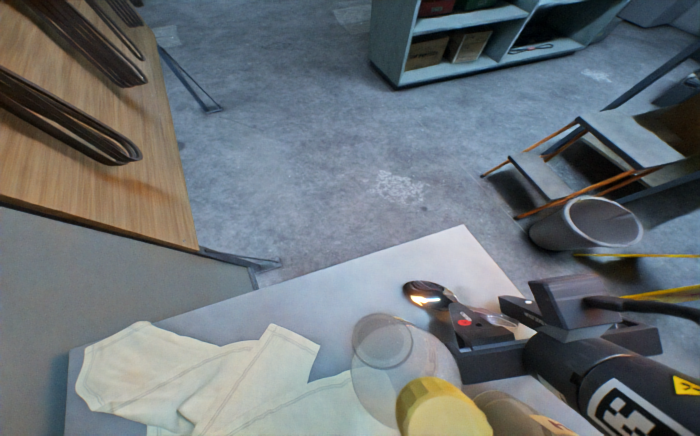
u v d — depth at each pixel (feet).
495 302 0.877
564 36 6.418
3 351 0.727
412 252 0.972
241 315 0.852
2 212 0.886
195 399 0.656
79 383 0.713
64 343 0.879
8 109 0.930
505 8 4.840
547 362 0.451
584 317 0.422
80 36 1.477
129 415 0.689
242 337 0.817
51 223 1.033
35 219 0.981
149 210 1.592
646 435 0.299
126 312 1.171
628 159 2.694
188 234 1.919
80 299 1.001
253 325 0.836
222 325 0.836
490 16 4.661
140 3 3.044
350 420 0.645
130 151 1.375
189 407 0.643
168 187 1.966
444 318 0.850
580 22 6.055
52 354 0.833
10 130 0.981
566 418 0.714
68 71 1.476
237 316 0.850
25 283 0.853
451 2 4.523
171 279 1.589
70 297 0.969
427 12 4.569
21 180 0.932
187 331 0.826
